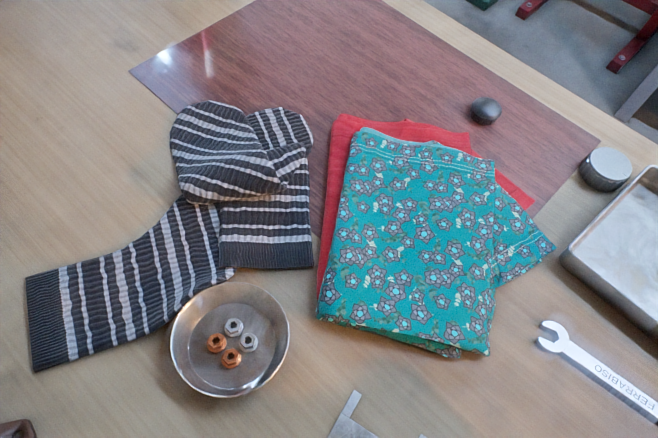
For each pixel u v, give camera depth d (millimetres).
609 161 470
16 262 395
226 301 387
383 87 524
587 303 416
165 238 410
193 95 497
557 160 491
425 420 359
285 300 396
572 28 2028
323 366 372
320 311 377
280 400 358
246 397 357
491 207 437
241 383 360
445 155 460
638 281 427
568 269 426
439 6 2038
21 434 335
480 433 357
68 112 475
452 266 403
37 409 343
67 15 542
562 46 1968
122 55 518
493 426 360
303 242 418
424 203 432
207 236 414
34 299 376
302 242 418
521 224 442
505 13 2046
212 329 378
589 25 2046
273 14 569
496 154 489
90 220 419
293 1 583
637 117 1800
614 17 2083
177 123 472
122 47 524
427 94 524
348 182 432
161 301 381
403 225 419
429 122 504
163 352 369
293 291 400
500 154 489
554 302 414
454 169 453
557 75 1881
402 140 471
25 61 503
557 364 387
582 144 504
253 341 367
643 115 1807
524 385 377
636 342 402
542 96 536
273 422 350
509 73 550
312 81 520
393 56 549
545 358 389
